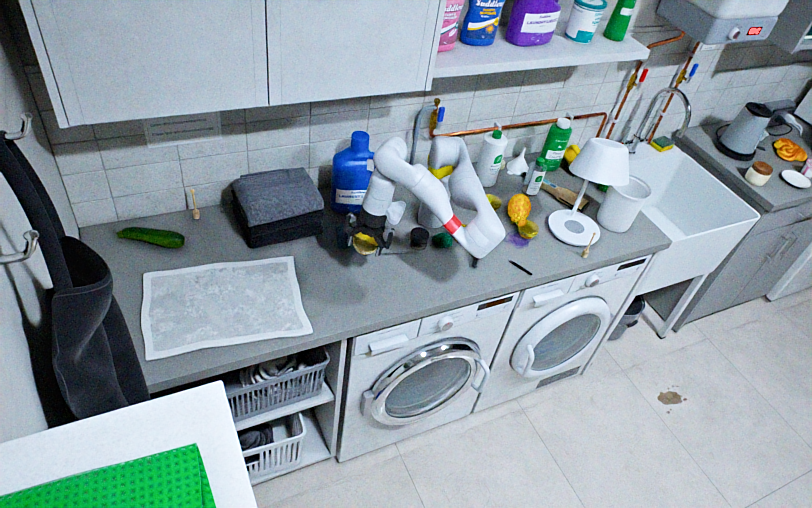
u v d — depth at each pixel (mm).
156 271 1668
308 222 1828
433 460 2360
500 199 2170
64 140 1564
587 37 1912
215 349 1522
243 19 1257
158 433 447
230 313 1606
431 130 2072
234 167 1857
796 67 2880
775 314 3300
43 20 1096
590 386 2743
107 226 1772
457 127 2161
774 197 2477
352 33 1391
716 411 2753
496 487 2320
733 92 2790
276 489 2183
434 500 2245
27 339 854
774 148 2791
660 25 2265
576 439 2530
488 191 2194
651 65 2396
